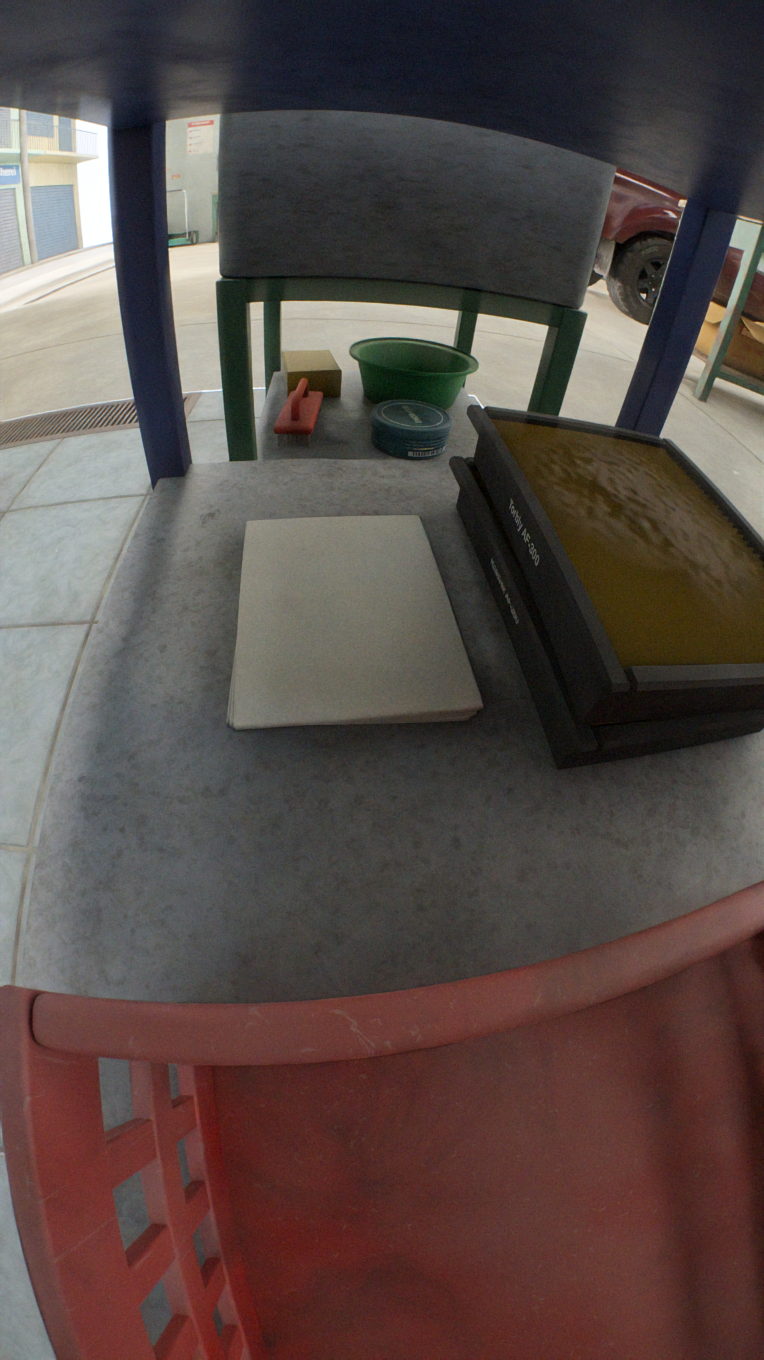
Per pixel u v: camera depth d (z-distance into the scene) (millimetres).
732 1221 98
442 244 403
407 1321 80
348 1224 118
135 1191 115
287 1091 159
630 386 451
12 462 809
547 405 571
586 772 287
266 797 258
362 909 226
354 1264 103
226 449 848
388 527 398
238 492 441
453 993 75
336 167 324
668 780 287
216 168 4536
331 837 248
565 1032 183
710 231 277
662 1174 128
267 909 220
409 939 218
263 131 281
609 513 309
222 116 263
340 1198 126
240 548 388
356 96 173
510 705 314
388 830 254
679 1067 167
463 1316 82
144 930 203
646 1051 175
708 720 256
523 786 278
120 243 263
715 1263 81
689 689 206
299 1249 106
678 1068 167
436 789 272
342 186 342
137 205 241
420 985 203
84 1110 63
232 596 352
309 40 90
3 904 329
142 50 73
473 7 58
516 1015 72
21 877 350
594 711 234
